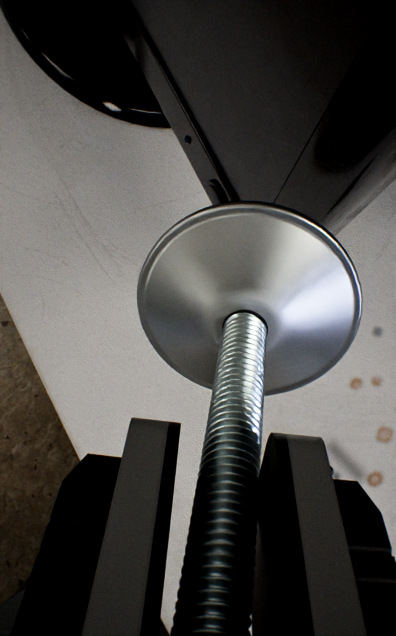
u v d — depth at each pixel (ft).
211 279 0.355
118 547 0.165
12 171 1.072
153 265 0.371
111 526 0.172
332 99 0.361
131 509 0.179
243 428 0.265
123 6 0.723
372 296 1.046
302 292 0.353
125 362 1.022
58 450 2.971
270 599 0.187
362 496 0.212
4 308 3.078
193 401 1.013
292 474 0.202
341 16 0.306
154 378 1.018
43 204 1.063
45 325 1.029
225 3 0.441
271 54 0.410
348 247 1.059
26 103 1.093
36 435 2.981
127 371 1.019
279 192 0.531
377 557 0.186
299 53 0.371
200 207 1.066
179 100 0.690
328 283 0.354
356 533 0.195
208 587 0.195
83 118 1.090
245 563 0.206
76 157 1.077
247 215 0.341
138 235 1.056
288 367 0.393
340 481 0.218
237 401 0.282
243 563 0.206
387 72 0.284
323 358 0.392
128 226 1.059
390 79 0.285
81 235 1.055
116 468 0.212
